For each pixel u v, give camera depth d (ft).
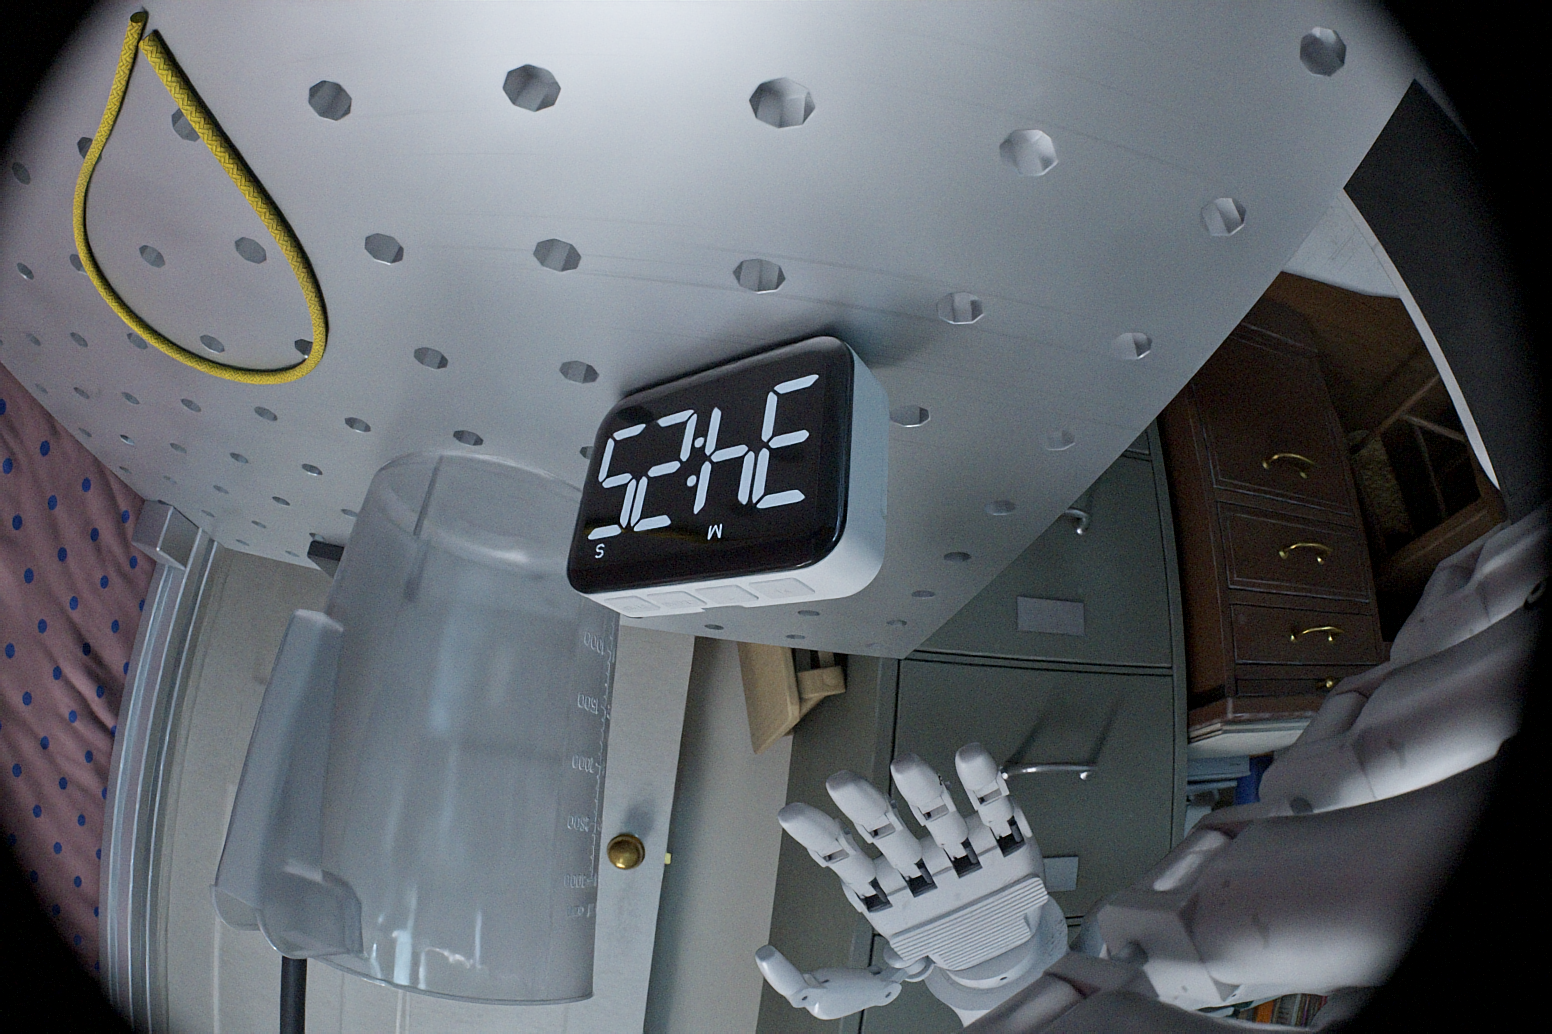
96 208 0.498
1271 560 2.621
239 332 0.709
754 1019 3.620
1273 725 2.247
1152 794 2.322
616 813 3.584
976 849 0.851
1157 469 2.963
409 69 0.407
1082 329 0.580
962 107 0.408
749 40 0.385
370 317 0.675
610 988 3.141
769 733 3.515
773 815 4.237
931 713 2.437
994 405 0.702
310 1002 2.805
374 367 0.760
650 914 3.359
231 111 0.420
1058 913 0.993
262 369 0.781
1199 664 2.573
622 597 0.661
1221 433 2.893
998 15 0.339
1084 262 0.510
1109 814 2.287
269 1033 2.627
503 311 0.656
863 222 0.516
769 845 4.150
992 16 0.341
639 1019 3.075
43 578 0.984
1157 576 2.729
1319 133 0.332
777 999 3.088
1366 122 0.304
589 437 0.857
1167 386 0.626
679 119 0.447
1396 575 3.068
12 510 0.880
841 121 0.435
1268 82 0.316
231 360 0.766
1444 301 0.808
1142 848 2.225
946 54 0.373
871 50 0.380
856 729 2.673
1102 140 0.404
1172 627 2.635
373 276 0.616
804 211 0.514
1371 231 0.983
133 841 1.098
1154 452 3.002
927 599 1.227
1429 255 0.821
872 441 0.606
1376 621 2.523
